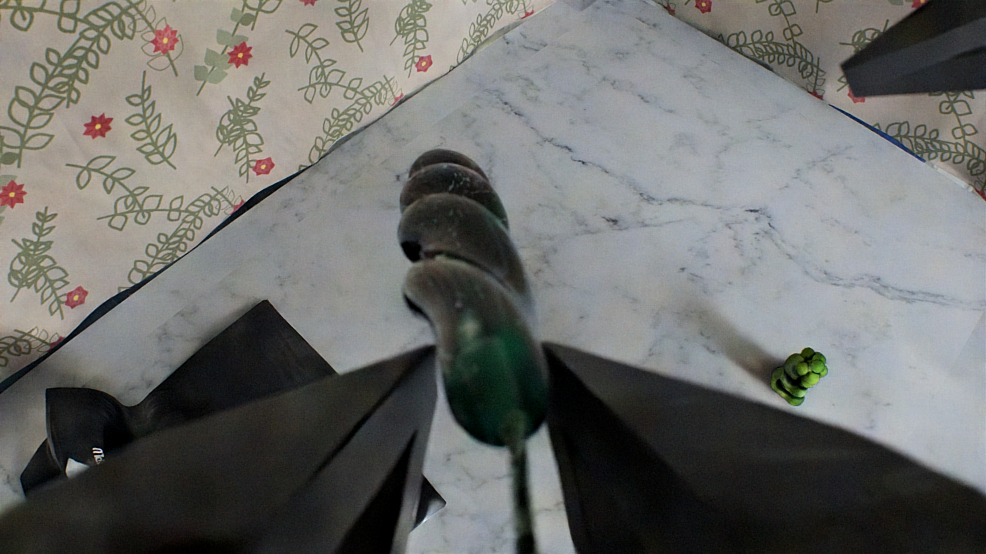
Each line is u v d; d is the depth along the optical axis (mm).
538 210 706
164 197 619
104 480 53
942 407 593
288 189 724
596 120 774
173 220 643
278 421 71
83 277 613
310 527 56
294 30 619
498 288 103
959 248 684
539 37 855
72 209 558
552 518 543
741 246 683
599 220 699
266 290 655
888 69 120
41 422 581
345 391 84
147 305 648
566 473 99
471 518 543
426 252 156
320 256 676
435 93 800
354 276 663
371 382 89
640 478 63
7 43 434
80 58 480
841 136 770
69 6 451
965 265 672
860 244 685
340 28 658
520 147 752
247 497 51
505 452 572
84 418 507
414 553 528
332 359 617
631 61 828
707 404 73
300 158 726
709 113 782
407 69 774
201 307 644
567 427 96
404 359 103
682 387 80
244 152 674
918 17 111
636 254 678
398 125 773
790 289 657
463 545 532
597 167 737
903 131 755
